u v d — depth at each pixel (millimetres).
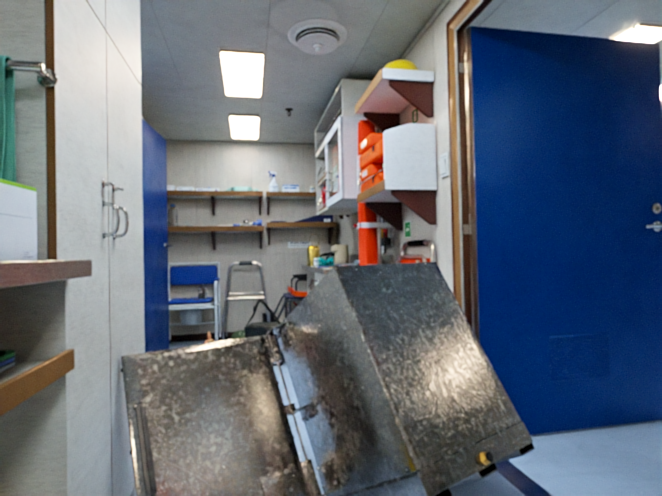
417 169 2203
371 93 2387
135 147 1590
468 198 2018
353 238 4049
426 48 2335
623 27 2409
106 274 1241
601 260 2097
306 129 4235
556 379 2036
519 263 2009
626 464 1733
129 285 1476
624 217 2128
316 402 1455
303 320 1520
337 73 2938
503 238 1996
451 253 2091
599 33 2470
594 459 1780
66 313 889
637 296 2134
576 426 2050
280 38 2447
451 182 2049
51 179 925
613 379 2096
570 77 2085
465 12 1898
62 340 883
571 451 1855
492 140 1995
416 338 1362
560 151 2065
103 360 1203
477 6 1819
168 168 4488
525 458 1802
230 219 4600
